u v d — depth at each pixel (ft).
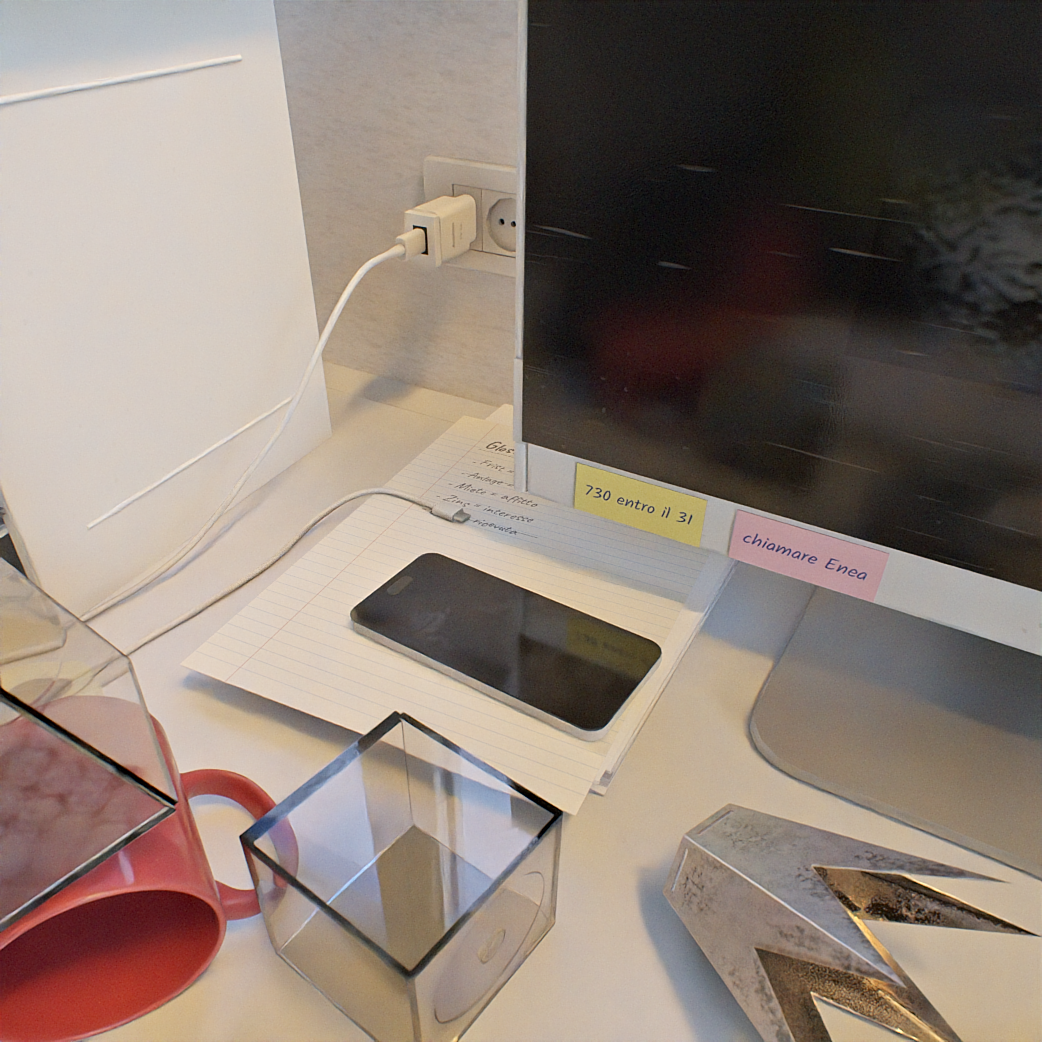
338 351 2.528
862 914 1.101
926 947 1.141
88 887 0.919
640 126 1.160
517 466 1.590
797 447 1.290
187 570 1.770
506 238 2.054
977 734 1.401
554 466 1.546
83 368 1.504
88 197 1.422
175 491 1.780
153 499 1.733
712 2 1.043
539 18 1.152
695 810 1.312
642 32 1.099
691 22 1.065
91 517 1.609
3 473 1.425
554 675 1.408
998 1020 1.067
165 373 1.669
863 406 1.209
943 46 0.954
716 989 1.095
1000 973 1.114
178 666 1.549
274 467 2.043
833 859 0.988
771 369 1.247
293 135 2.207
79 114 1.368
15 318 1.368
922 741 1.389
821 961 0.883
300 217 1.883
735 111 1.093
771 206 1.131
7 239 1.321
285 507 1.956
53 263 1.399
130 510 1.688
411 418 2.297
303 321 1.989
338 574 1.660
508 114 1.907
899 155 1.029
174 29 1.477
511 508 1.847
